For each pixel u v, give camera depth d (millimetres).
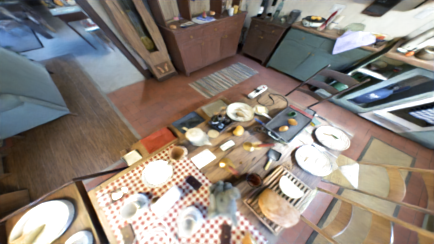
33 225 554
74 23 3289
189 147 713
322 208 1116
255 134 768
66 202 595
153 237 497
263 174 639
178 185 603
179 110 1713
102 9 1096
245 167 656
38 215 574
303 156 688
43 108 1293
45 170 1251
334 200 1148
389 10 1170
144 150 973
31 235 515
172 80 2066
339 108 1787
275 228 503
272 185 588
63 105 1516
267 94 968
